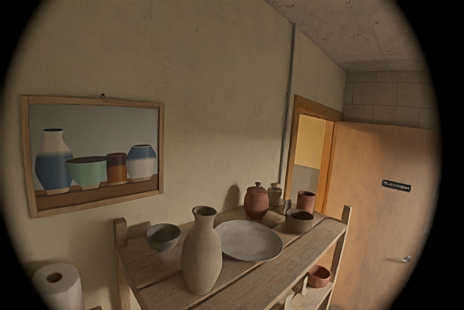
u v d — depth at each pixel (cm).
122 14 54.4
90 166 54.1
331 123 194.6
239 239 69.3
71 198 51.7
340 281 182.7
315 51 137.7
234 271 54.5
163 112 65.9
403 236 142.7
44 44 42.8
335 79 170.7
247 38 89.9
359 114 181.6
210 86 79.7
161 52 64.3
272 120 111.7
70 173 50.8
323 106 154.3
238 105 91.8
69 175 50.7
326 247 68.4
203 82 77.1
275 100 111.1
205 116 80.0
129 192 62.9
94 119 53.2
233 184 96.9
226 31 81.2
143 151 64.1
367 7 82.8
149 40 61.1
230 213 91.6
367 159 167.2
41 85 44.1
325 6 90.6
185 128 74.5
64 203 50.5
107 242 60.5
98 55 52.1
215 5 75.7
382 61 143.5
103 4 50.5
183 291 45.8
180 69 69.8
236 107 91.1
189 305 42.0
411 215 138.9
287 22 109.9
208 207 48.6
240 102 92.5
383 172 157.2
